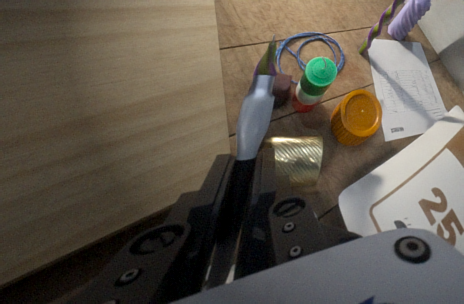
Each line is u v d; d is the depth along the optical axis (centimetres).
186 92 31.2
